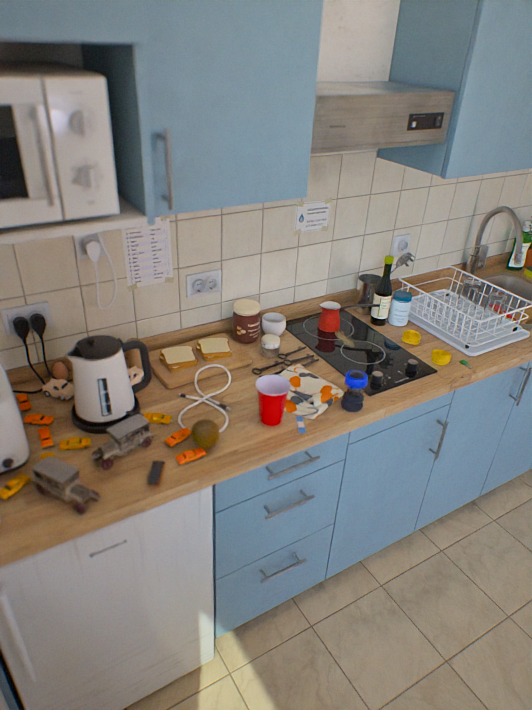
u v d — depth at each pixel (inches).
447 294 86.43
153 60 41.61
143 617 56.94
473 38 57.19
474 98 60.94
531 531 91.58
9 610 44.05
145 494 48.28
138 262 62.82
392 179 77.22
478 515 94.13
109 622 54.35
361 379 57.82
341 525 71.93
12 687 55.47
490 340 73.15
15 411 48.14
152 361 65.76
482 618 77.54
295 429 56.95
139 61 38.99
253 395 61.84
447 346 73.42
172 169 46.60
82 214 42.23
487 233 95.06
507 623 77.05
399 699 67.67
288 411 59.43
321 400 59.75
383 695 68.00
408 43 64.46
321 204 72.69
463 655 72.80
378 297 75.25
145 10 39.69
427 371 67.36
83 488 46.01
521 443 90.61
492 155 67.15
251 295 74.17
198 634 64.35
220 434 55.74
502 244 99.03
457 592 80.98
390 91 56.86
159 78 42.47
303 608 77.69
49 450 52.61
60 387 58.84
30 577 45.77
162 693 67.08
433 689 68.88
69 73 38.70
